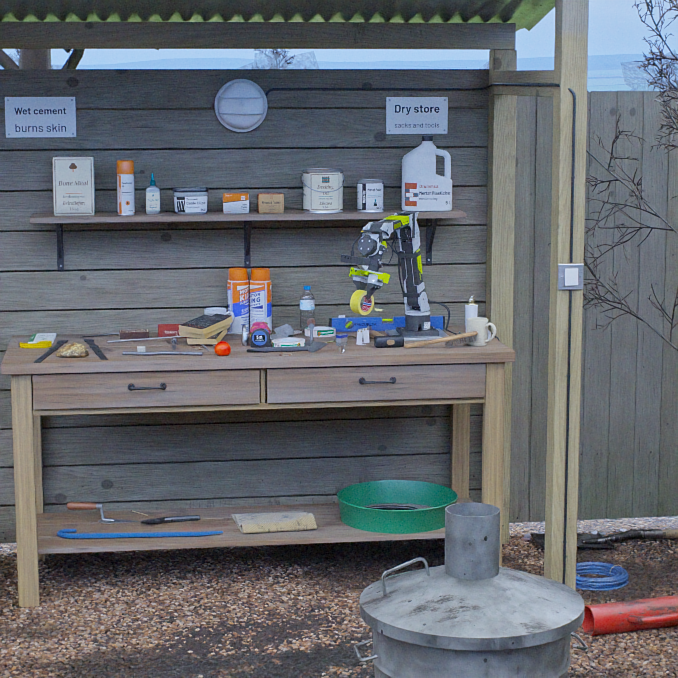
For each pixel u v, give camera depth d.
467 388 5.786
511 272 6.304
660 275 6.575
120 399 5.619
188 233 6.199
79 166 5.961
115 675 5.048
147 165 6.137
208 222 6.203
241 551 6.385
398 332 6.126
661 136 6.483
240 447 6.359
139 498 6.335
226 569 6.144
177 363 5.613
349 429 6.408
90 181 5.974
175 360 5.610
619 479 6.686
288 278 6.280
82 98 6.064
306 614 5.627
